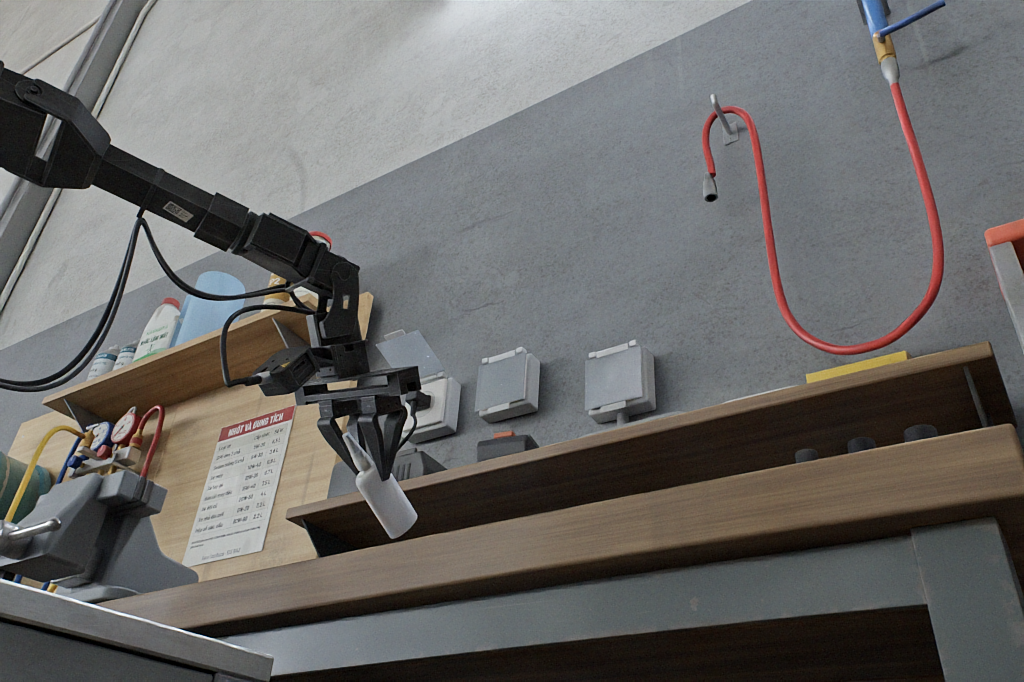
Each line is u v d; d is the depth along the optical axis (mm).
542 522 568
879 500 455
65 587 865
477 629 583
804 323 1171
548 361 1402
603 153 1599
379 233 1888
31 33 4990
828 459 482
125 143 3138
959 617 426
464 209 1756
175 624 725
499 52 1999
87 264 2739
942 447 452
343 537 1314
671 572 526
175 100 3080
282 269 840
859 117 1304
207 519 1627
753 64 1495
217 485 1666
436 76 2109
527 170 1704
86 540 837
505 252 1610
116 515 886
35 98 718
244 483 1621
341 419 1563
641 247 1418
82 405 1953
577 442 1038
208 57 3120
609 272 1430
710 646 663
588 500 1147
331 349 847
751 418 943
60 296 2724
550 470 1081
